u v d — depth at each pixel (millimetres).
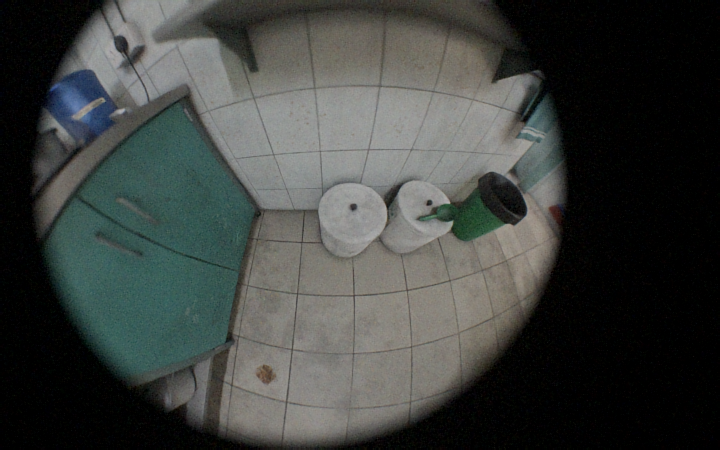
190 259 381
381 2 137
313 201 865
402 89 326
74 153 105
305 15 217
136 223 229
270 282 687
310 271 702
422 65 255
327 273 681
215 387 287
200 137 459
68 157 93
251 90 384
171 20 96
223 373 349
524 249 330
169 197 335
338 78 339
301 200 867
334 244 573
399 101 357
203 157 480
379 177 644
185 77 332
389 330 427
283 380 338
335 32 244
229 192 644
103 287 115
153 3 128
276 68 330
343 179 681
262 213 997
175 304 276
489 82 199
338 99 390
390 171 604
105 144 151
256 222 955
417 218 470
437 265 554
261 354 433
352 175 653
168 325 226
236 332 510
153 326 185
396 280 577
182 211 379
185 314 295
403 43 227
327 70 325
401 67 278
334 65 312
